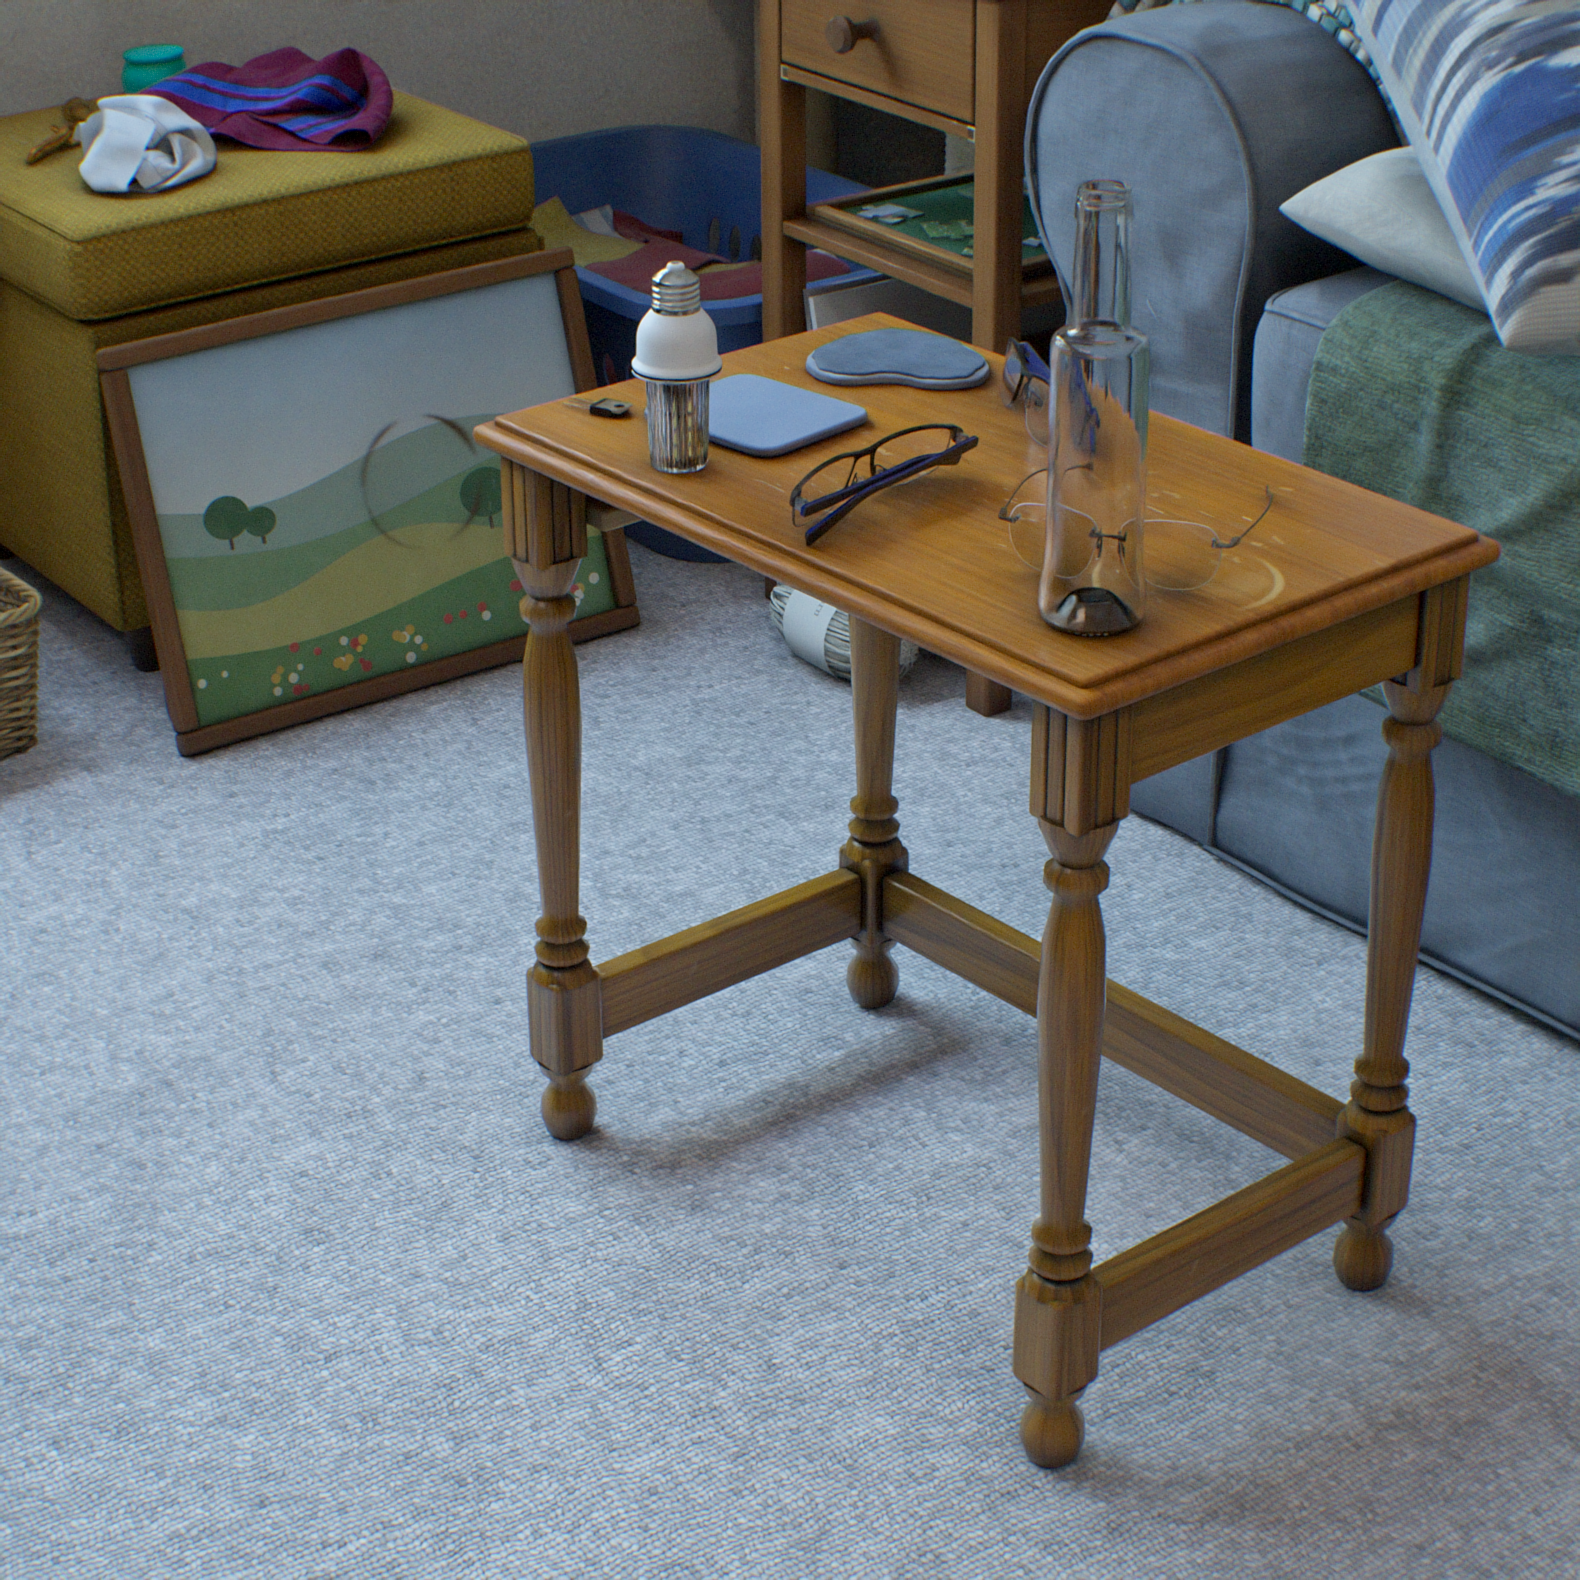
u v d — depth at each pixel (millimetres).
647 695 2694
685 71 3376
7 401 2749
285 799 2530
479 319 2704
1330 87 2240
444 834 2476
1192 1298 1819
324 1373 1873
